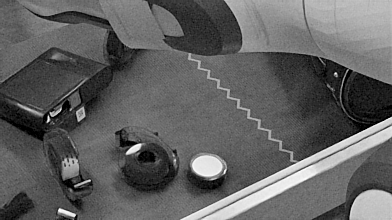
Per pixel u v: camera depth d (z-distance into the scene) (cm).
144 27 70.9
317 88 159.5
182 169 146.7
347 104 147.9
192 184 144.9
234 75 160.6
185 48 70.0
